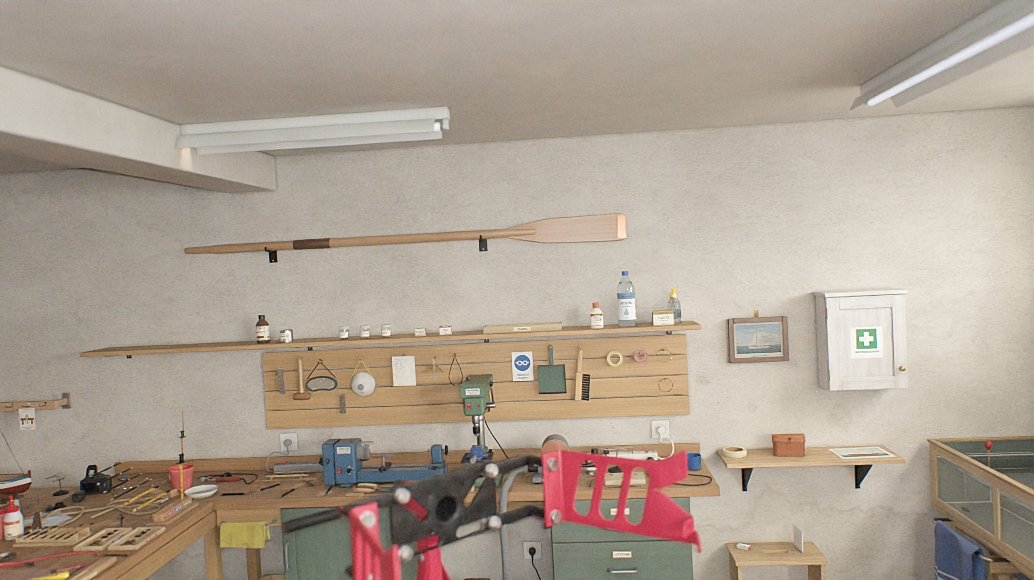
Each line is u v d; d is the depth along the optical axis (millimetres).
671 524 2218
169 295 3761
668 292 3569
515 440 3655
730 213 3531
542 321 3621
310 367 3699
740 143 3514
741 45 2122
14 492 3557
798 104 3066
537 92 2584
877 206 3478
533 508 2464
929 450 3506
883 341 3362
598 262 3588
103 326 3794
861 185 3480
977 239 3450
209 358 3758
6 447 3862
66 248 3792
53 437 3840
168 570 3821
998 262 3447
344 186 3669
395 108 2724
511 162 3601
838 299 3363
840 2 1790
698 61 2276
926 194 3459
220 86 2275
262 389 3744
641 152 3551
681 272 3560
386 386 3694
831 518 3553
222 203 3720
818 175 3493
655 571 3127
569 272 3601
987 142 3429
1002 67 2590
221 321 3746
